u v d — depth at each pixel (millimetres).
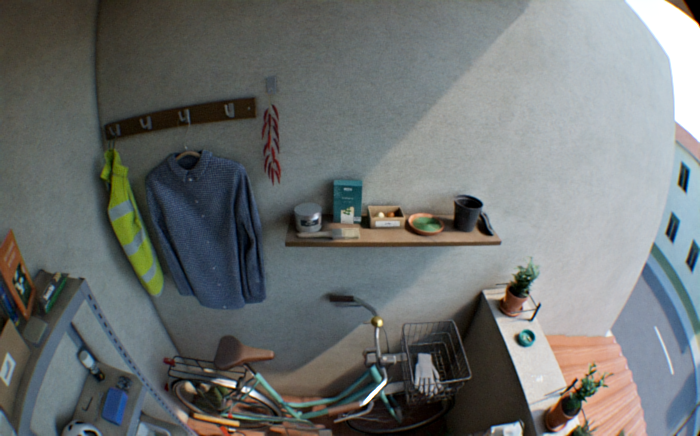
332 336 1587
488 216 1212
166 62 878
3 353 237
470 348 1526
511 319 1239
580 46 758
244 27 839
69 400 635
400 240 1055
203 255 1238
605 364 1517
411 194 1166
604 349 1686
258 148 1074
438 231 1069
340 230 1081
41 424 380
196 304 1487
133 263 1128
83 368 803
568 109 932
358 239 1061
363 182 1143
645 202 1127
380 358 1049
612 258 1360
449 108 988
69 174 818
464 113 994
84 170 917
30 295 500
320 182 1144
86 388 758
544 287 1445
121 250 1231
